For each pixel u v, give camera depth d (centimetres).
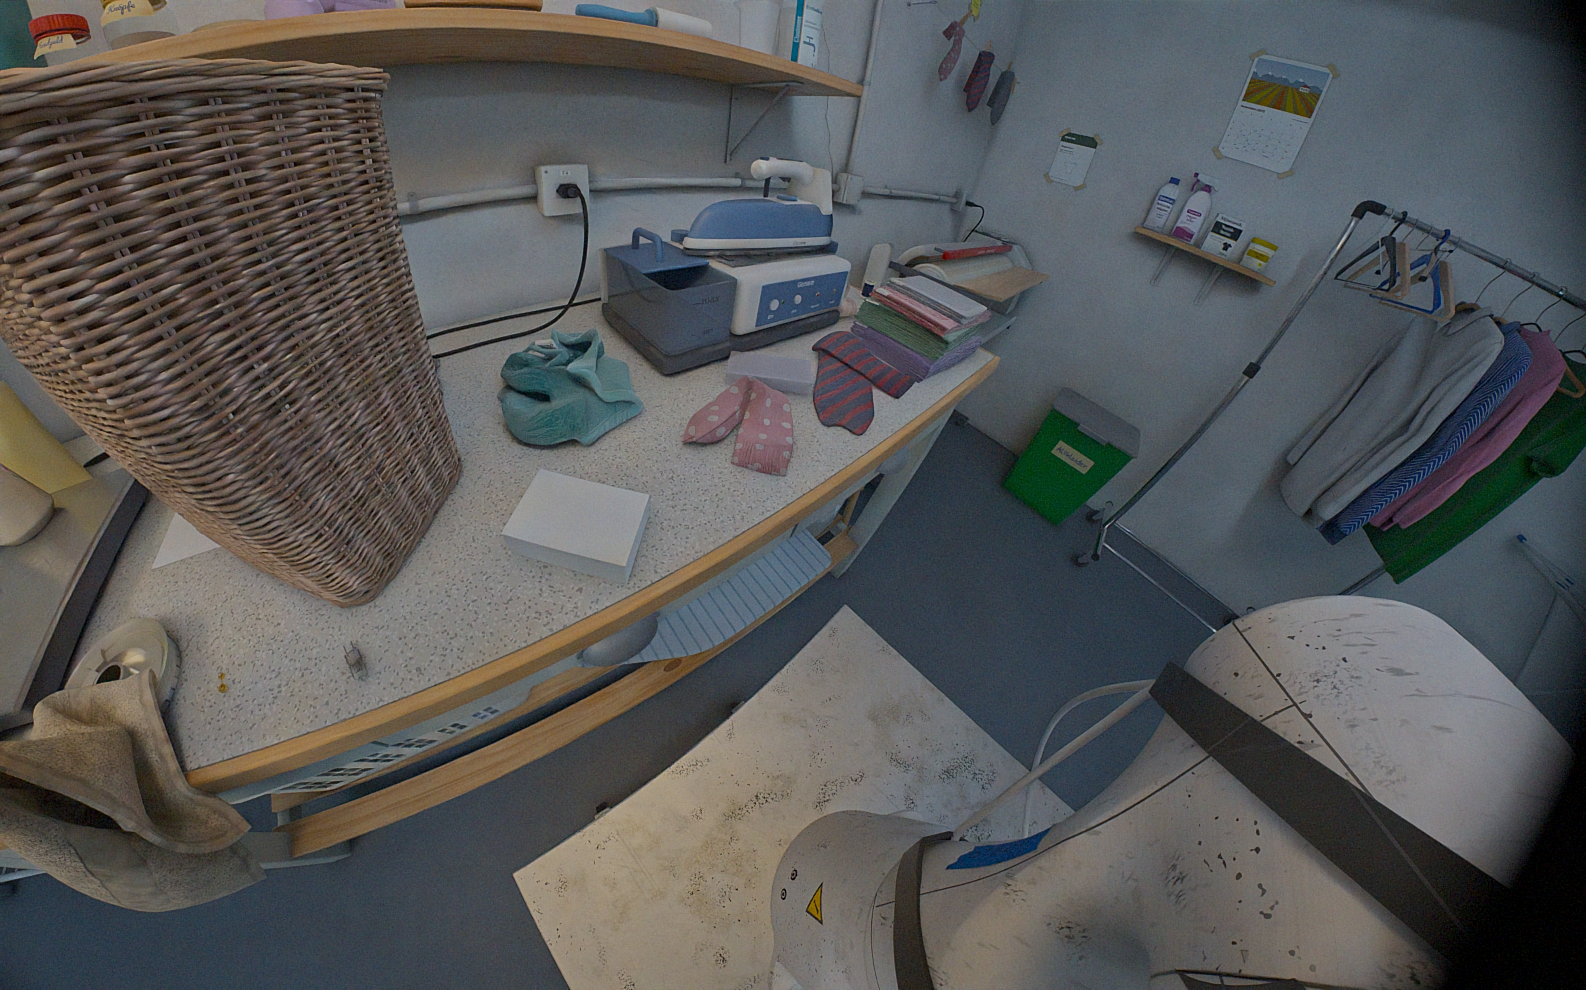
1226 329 79.0
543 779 68.7
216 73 9.1
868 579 115.5
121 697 11.9
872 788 24.6
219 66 9.1
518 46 38.9
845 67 78.8
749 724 30.0
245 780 14.1
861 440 44.3
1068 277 126.2
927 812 22.2
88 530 19.2
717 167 77.7
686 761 27.3
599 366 46.3
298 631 22.0
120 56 14.1
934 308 55.2
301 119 13.8
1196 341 88.8
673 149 70.4
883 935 9.6
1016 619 98.6
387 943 35.8
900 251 138.6
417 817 57.2
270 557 18.6
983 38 97.1
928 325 52.2
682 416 46.9
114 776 8.0
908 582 113.7
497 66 47.1
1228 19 48.4
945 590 110.2
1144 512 114.2
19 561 14.2
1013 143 127.0
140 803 8.4
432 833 55.2
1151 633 84.6
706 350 53.9
